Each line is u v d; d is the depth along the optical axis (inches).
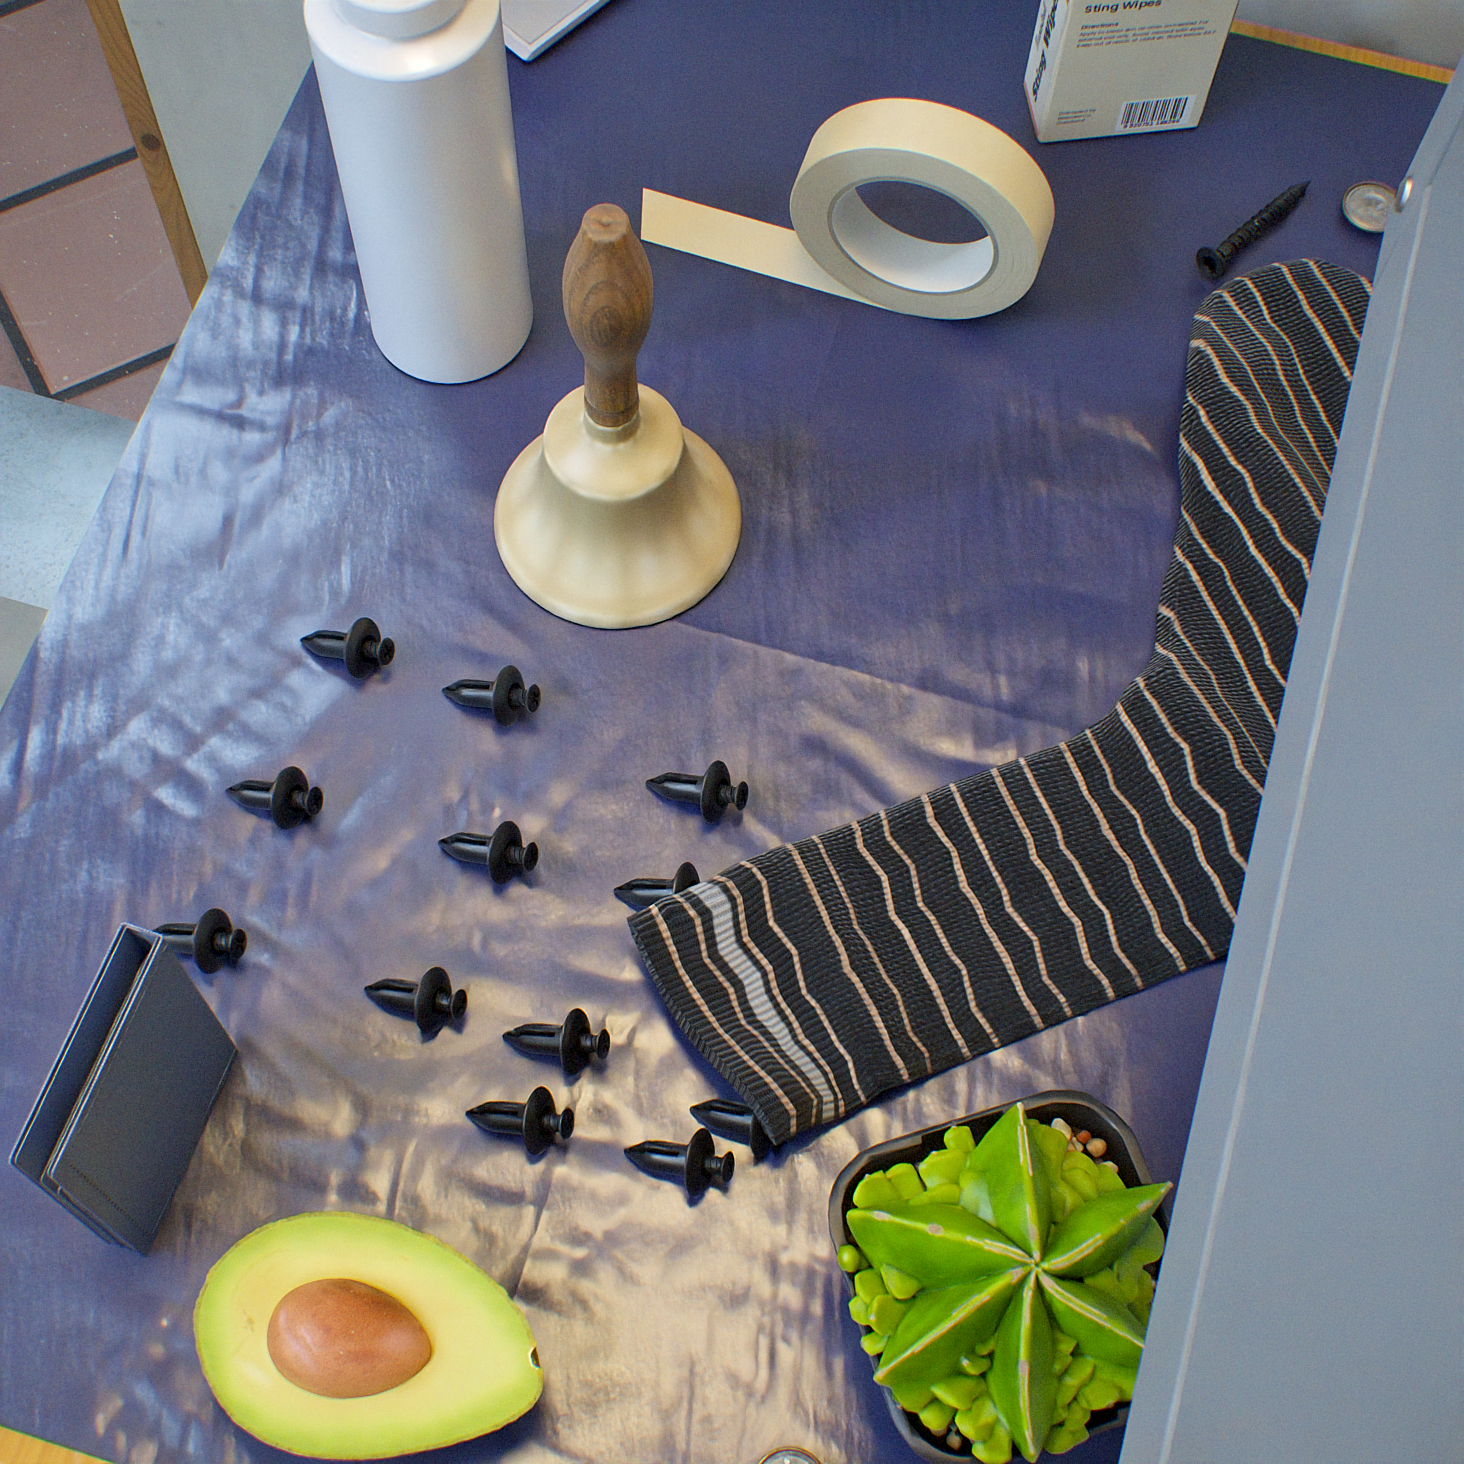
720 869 27.08
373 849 27.13
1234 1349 11.90
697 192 31.26
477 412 29.72
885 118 27.72
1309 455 28.97
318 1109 25.79
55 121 75.84
